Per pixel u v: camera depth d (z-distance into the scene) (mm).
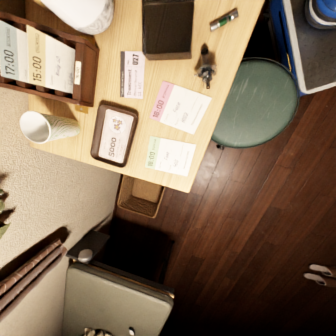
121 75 392
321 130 998
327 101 946
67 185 755
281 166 1109
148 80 385
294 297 1435
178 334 1936
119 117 423
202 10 324
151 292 875
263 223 1269
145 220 1486
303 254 1286
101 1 298
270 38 872
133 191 1404
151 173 462
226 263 1462
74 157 496
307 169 1083
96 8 300
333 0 529
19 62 328
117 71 392
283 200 1181
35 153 547
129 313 918
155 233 1512
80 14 296
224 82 356
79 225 983
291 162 1089
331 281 1262
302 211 1179
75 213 898
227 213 1302
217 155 1170
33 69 304
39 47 299
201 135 401
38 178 593
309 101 963
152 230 1508
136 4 342
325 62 690
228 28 325
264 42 917
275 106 555
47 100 453
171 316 1854
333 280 1266
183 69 363
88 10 294
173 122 403
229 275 1499
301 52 695
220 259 1461
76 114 449
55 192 698
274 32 789
